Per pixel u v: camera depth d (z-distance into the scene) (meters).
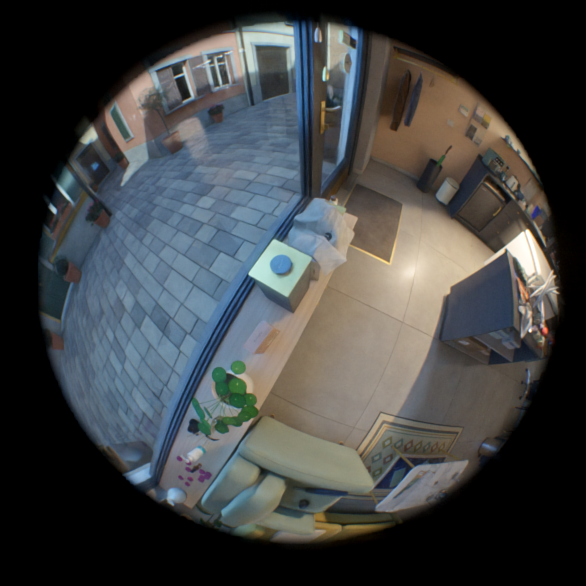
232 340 0.770
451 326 0.992
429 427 0.837
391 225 1.538
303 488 0.465
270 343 0.757
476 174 0.989
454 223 1.582
